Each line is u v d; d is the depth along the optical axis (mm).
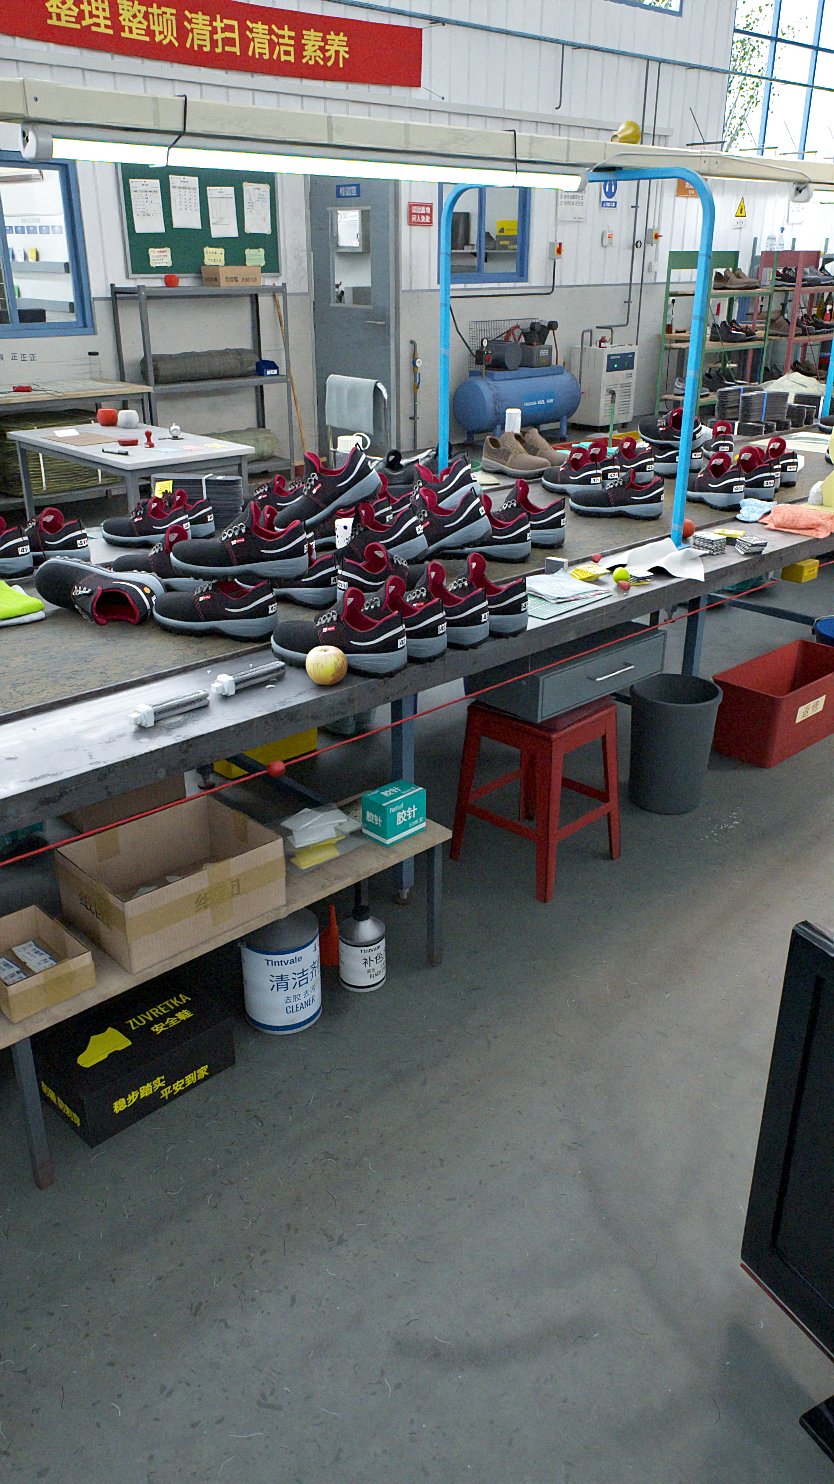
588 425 10447
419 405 9041
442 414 3620
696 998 2452
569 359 10130
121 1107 2060
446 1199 1932
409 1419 1574
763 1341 1689
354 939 2416
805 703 3539
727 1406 1595
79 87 1927
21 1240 1852
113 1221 1888
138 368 7266
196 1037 2144
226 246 7430
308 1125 2092
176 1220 1889
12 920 2004
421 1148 2040
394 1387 1617
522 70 8763
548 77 8983
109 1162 2008
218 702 2041
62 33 6351
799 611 5086
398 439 9018
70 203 6727
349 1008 2413
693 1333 1700
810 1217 1594
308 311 8039
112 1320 1716
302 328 8047
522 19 8628
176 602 2387
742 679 3694
